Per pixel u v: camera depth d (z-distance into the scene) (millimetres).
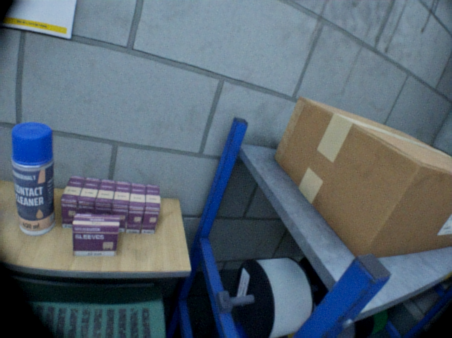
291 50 545
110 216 396
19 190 334
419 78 731
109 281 683
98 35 407
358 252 307
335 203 364
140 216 457
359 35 585
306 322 252
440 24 661
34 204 352
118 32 417
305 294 484
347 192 346
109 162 521
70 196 401
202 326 980
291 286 482
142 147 532
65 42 392
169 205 589
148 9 416
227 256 803
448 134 877
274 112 605
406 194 270
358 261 213
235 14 470
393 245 321
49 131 343
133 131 509
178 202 611
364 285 200
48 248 366
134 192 476
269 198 416
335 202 364
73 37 394
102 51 421
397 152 283
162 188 597
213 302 490
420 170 257
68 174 500
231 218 726
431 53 701
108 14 398
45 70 400
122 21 411
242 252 819
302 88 601
